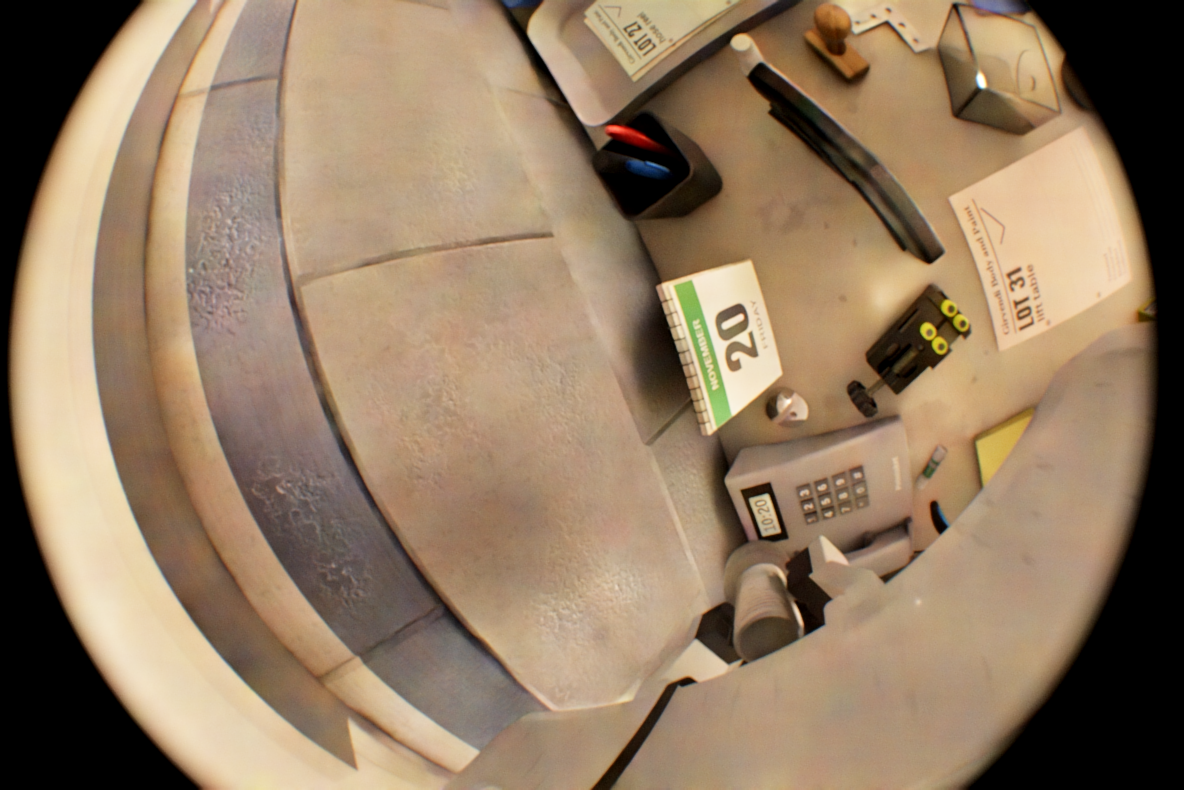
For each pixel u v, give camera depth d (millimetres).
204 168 85
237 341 108
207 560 61
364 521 137
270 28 91
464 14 261
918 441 207
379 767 63
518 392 221
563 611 198
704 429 248
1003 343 122
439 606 151
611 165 210
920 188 146
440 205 207
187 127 66
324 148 148
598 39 269
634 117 212
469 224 221
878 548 210
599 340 291
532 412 225
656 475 303
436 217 204
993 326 129
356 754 61
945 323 158
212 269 97
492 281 225
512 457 207
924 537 206
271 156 121
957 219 130
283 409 121
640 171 196
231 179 102
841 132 134
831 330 252
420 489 162
